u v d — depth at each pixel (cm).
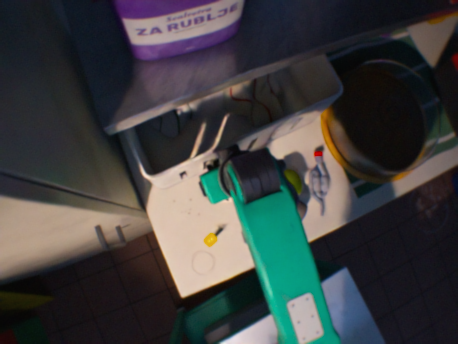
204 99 87.5
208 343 134.0
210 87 46.0
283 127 75.1
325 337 41.1
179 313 151.4
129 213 68.3
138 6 33.2
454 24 96.3
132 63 45.8
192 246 82.8
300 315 40.4
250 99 84.9
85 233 64.1
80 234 62.4
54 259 92.8
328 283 89.9
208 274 82.0
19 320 160.8
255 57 46.7
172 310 165.8
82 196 42.6
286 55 47.0
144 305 165.6
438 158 89.0
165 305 166.0
